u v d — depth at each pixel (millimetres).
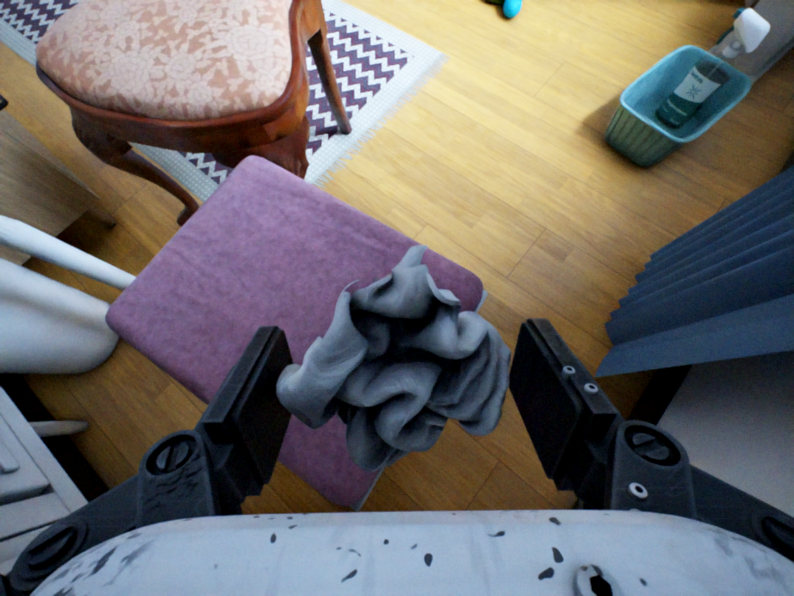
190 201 854
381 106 1022
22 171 692
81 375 819
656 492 56
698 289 511
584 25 1084
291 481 723
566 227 870
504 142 962
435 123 996
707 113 911
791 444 414
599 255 842
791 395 457
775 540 53
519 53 1062
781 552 52
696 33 1048
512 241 866
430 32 1112
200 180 975
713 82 803
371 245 365
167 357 340
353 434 101
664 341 572
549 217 881
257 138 526
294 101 516
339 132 1001
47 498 173
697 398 603
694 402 602
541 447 90
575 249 850
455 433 734
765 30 701
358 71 1071
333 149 983
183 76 477
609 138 922
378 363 108
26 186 712
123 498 64
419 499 699
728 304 472
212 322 348
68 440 766
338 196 936
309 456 304
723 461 477
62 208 789
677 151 922
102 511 62
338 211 380
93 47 500
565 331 789
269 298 352
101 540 58
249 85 477
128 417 782
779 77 979
